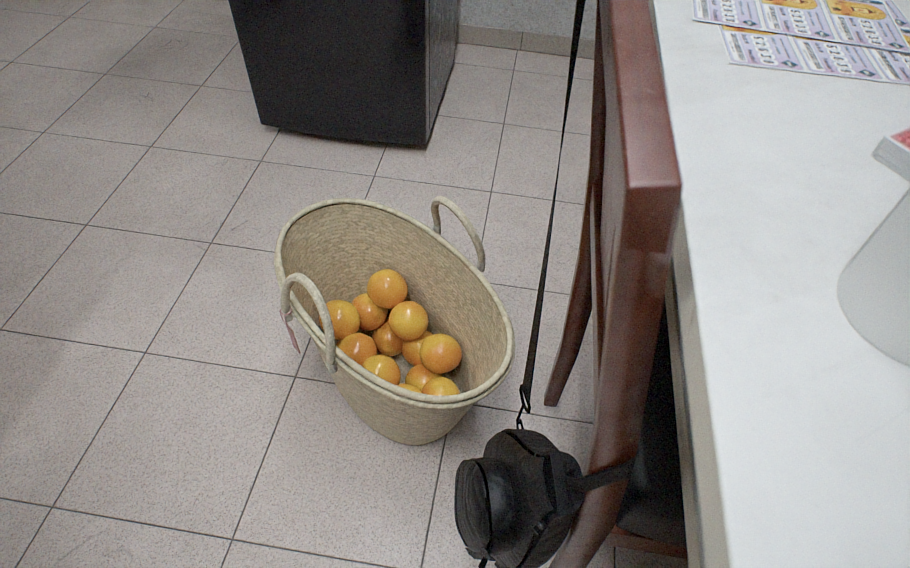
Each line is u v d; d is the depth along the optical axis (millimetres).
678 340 612
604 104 640
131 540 977
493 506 628
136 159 1610
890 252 275
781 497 241
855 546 229
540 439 666
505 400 1185
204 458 1075
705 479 260
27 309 1268
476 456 1105
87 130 1682
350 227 1113
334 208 1083
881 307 283
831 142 408
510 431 711
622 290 324
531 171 1661
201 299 1310
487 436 1133
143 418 1119
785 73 468
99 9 2150
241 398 1158
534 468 580
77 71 1877
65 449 1071
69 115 1724
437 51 1613
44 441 1079
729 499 239
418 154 1684
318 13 1378
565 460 570
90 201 1494
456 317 1100
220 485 1044
